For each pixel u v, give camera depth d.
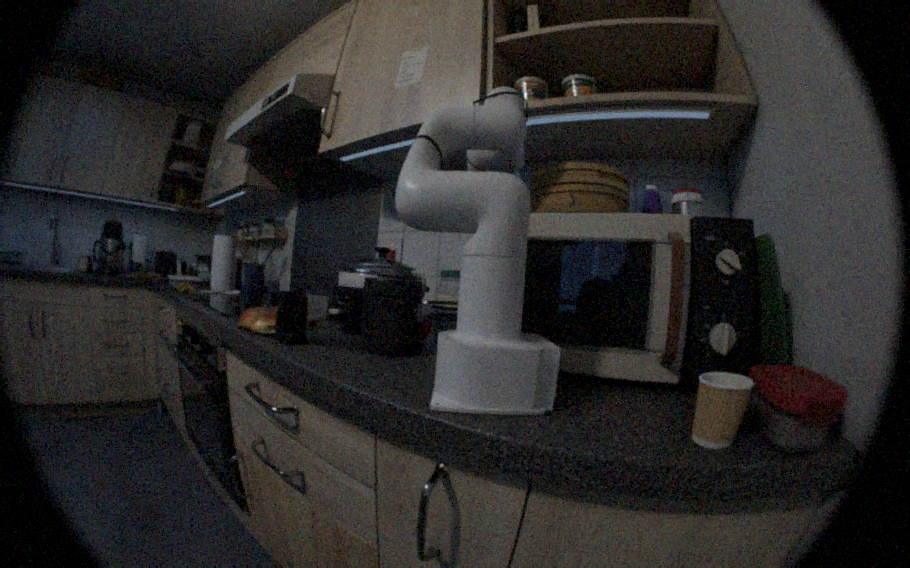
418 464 0.361
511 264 0.359
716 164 0.618
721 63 0.438
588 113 0.553
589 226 0.448
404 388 0.395
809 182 0.231
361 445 0.414
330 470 0.451
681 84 0.636
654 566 0.194
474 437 0.286
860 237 0.128
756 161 0.410
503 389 0.328
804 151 0.230
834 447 0.101
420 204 0.379
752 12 0.237
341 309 0.730
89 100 0.923
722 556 0.151
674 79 0.627
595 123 0.612
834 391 0.121
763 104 0.326
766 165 0.368
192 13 0.978
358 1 0.946
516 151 0.618
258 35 1.340
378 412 0.350
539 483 0.282
